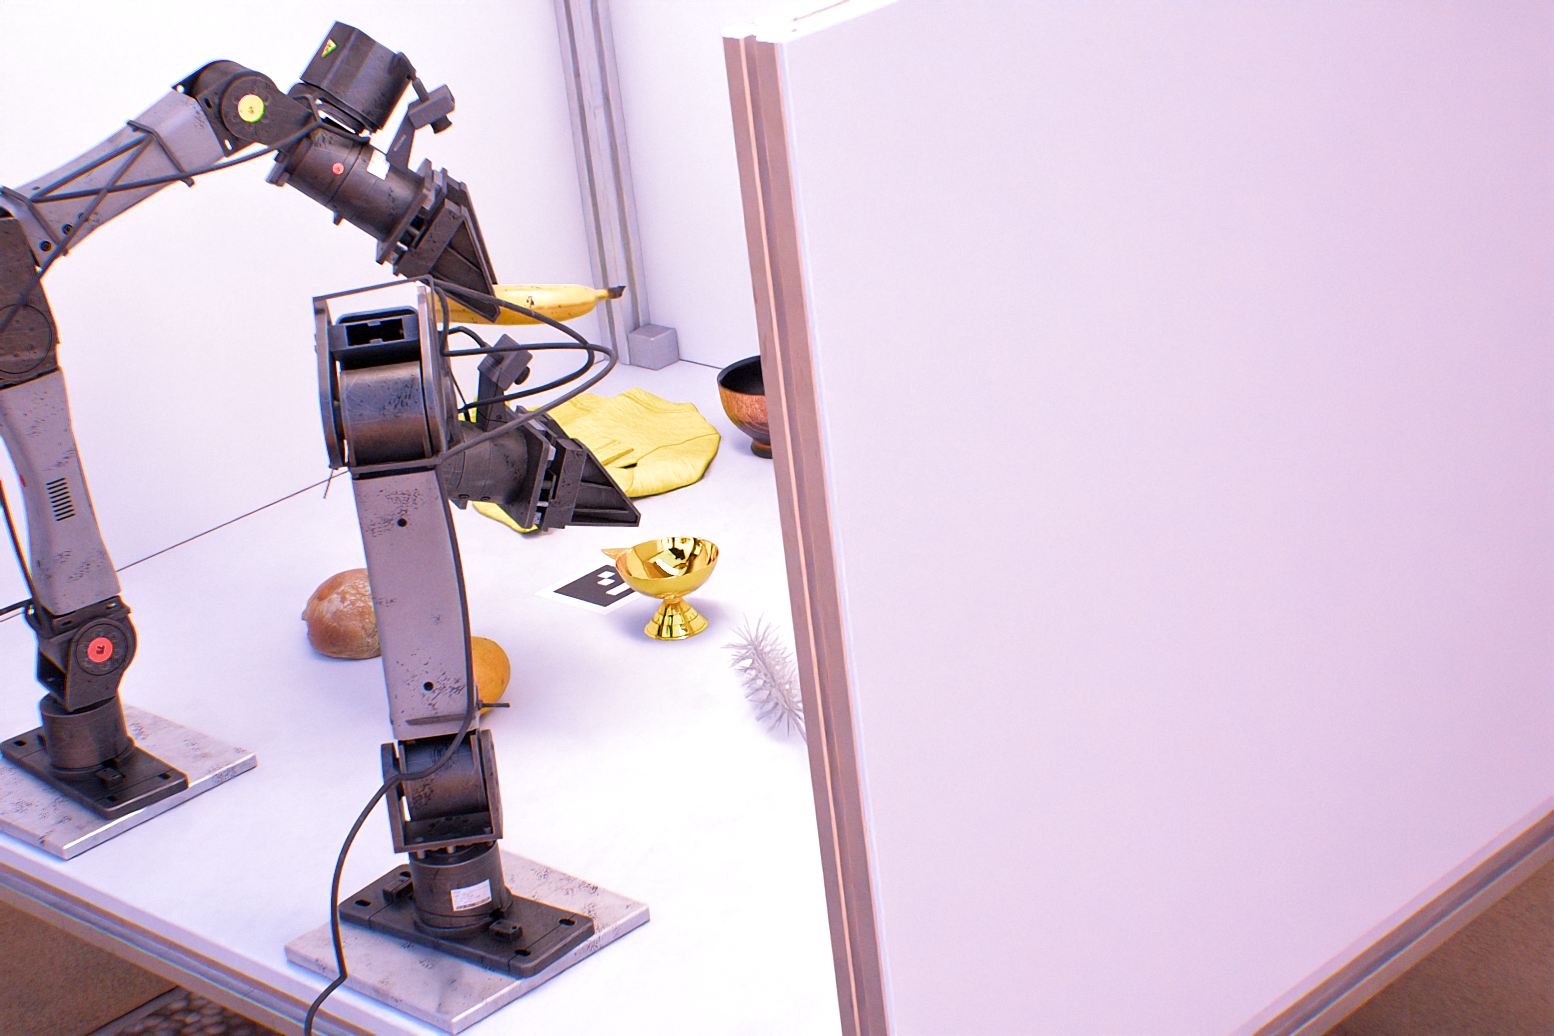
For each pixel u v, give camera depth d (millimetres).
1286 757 2093
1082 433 1875
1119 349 1885
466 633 2233
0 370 2468
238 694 2778
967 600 1828
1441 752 2231
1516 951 3000
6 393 2482
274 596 2971
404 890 2359
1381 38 2016
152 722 2715
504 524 3071
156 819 2574
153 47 2990
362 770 2614
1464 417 2170
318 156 2568
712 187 3319
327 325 2240
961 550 1816
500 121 3308
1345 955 2202
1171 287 1910
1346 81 1998
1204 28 1885
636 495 3081
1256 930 2106
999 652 1858
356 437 2192
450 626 2256
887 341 1737
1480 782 2276
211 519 3139
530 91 3330
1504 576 2247
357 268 3211
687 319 3418
